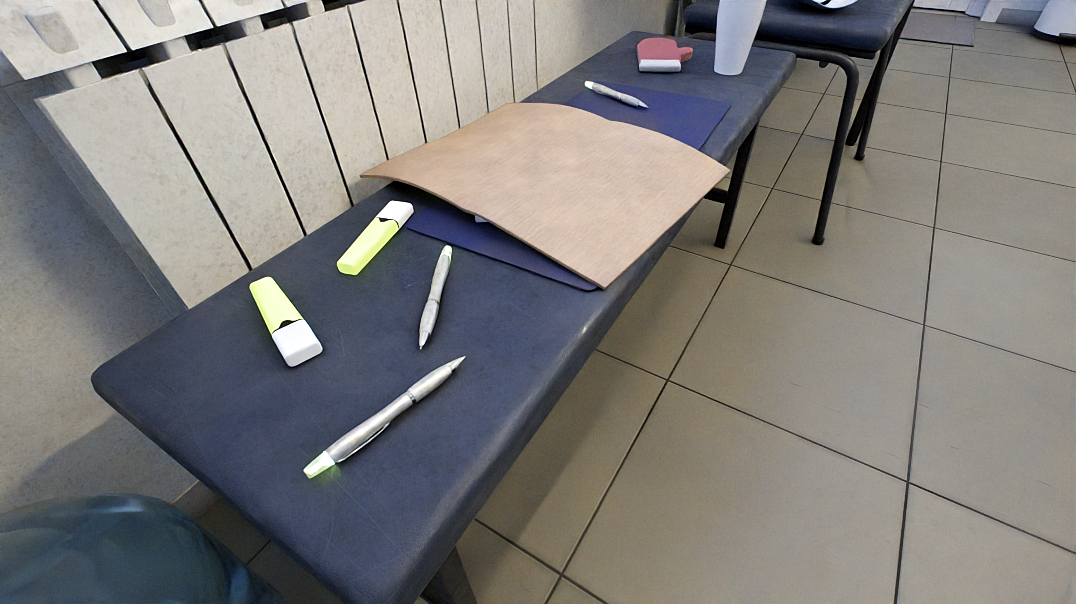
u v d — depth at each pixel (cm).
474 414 38.8
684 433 86.9
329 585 31.4
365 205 61.4
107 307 58.5
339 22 58.7
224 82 50.5
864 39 98.8
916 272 115.8
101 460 63.8
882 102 185.6
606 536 74.6
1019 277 113.5
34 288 52.3
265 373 42.4
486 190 58.8
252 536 76.2
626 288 50.6
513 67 89.9
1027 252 119.8
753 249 123.9
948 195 138.8
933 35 238.7
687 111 78.1
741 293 112.4
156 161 47.8
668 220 56.3
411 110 72.8
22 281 51.3
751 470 81.6
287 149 58.6
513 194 57.7
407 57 68.9
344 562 31.2
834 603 67.4
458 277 50.9
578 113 74.0
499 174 61.6
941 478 79.6
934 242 123.7
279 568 72.7
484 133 72.5
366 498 34.1
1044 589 67.8
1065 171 146.2
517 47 88.9
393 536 32.2
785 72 92.6
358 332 45.6
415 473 35.3
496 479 37.6
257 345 44.8
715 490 79.3
